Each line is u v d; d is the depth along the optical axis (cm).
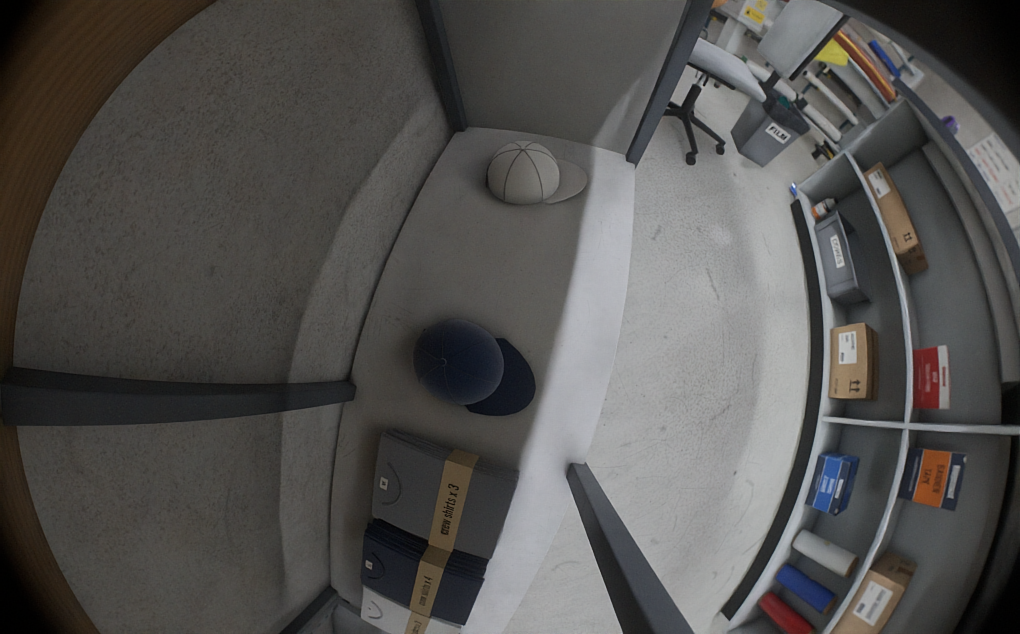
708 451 53.2
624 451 56.5
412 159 56.2
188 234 11.8
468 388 39.6
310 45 15.7
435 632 24.0
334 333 45.9
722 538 41.9
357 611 30.2
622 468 55.1
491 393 46.7
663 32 26.6
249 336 24.2
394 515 35.4
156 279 8.3
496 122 71.5
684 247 70.2
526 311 51.5
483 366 40.9
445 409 47.3
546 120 65.9
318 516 37.6
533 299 52.0
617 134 62.3
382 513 35.4
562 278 52.9
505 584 34.5
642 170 78.8
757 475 47.2
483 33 39.1
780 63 23.7
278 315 30.0
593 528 22.3
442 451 42.1
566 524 51.5
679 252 69.9
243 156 16.1
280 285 29.5
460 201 59.2
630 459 55.7
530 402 46.9
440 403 47.6
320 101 23.8
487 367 41.5
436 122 59.1
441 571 29.7
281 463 29.3
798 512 29.3
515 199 56.4
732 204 74.3
